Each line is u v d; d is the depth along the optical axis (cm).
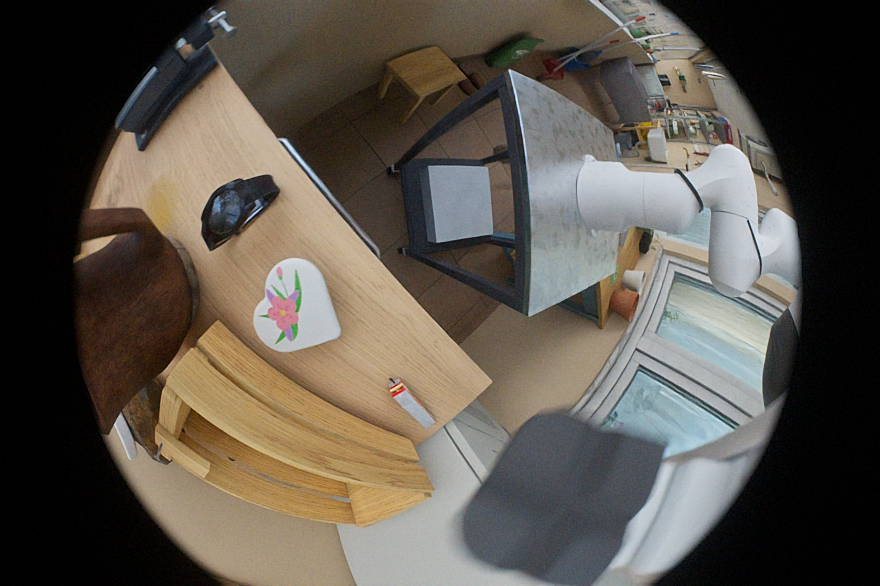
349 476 13.7
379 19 24.5
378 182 96.1
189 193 9.3
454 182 79.9
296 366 19.7
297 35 15.8
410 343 25.0
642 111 96.5
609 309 81.5
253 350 17.0
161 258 6.4
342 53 34.4
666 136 132.9
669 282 72.6
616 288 79.5
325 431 17.2
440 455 31.1
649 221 23.4
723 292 11.3
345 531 22.5
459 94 93.9
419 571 12.5
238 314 15.5
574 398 73.1
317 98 52.6
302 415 15.9
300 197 15.6
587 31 43.1
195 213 10.5
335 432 17.9
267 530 11.6
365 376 23.8
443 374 28.8
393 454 22.4
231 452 12.8
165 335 6.4
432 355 26.9
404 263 115.1
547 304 38.2
